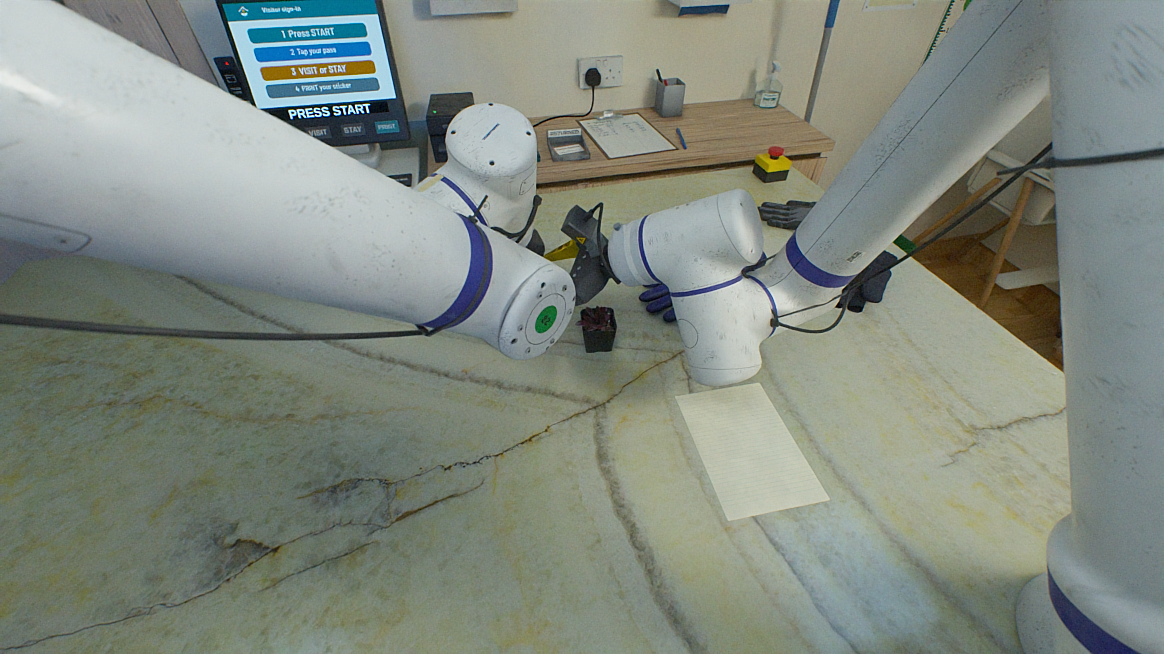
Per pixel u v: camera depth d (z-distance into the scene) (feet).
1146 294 0.766
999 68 1.257
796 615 1.800
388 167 4.413
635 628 1.771
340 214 0.881
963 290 7.839
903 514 2.080
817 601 1.834
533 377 2.652
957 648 1.721
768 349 2.800
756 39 5.320
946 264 8.357
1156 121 0.698
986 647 1.723
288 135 0.829
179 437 2.379
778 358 2.748
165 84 0.666
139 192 0.645
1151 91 0.694
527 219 2.031
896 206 1.651
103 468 2.256
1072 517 1.058
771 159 4.237
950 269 8.252
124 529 2.046
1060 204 0.886
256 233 0.778
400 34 4.556
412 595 1.855
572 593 1.858
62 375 2.676
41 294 3.193
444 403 2.525
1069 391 0.968
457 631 1.766
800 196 4.112
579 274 2.382
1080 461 0.968
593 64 5.035
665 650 1.721
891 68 5.916
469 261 1.188
